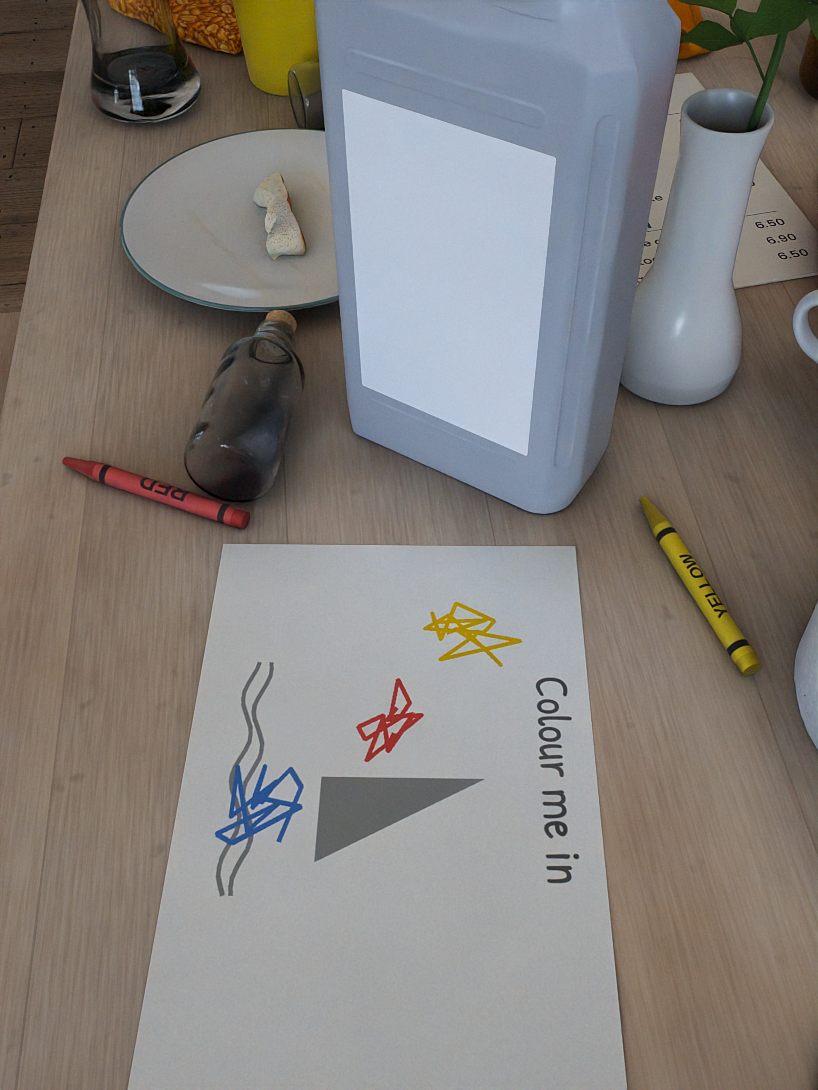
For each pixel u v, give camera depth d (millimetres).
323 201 606
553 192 349
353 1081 327
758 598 438
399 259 407
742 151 421
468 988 343
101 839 377
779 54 400
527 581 445
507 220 366
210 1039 335
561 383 407
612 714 405
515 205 360
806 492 474
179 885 366
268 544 459
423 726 403
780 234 589
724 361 493
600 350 399
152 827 379
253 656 423
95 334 548
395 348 442
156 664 422
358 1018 338
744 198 443
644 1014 338
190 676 418
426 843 374
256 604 439
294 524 466
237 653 424
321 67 367
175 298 565
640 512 468
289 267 569
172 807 384
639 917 357
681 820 378
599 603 438
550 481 449
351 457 491
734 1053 331
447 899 361
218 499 476
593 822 378
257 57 676
